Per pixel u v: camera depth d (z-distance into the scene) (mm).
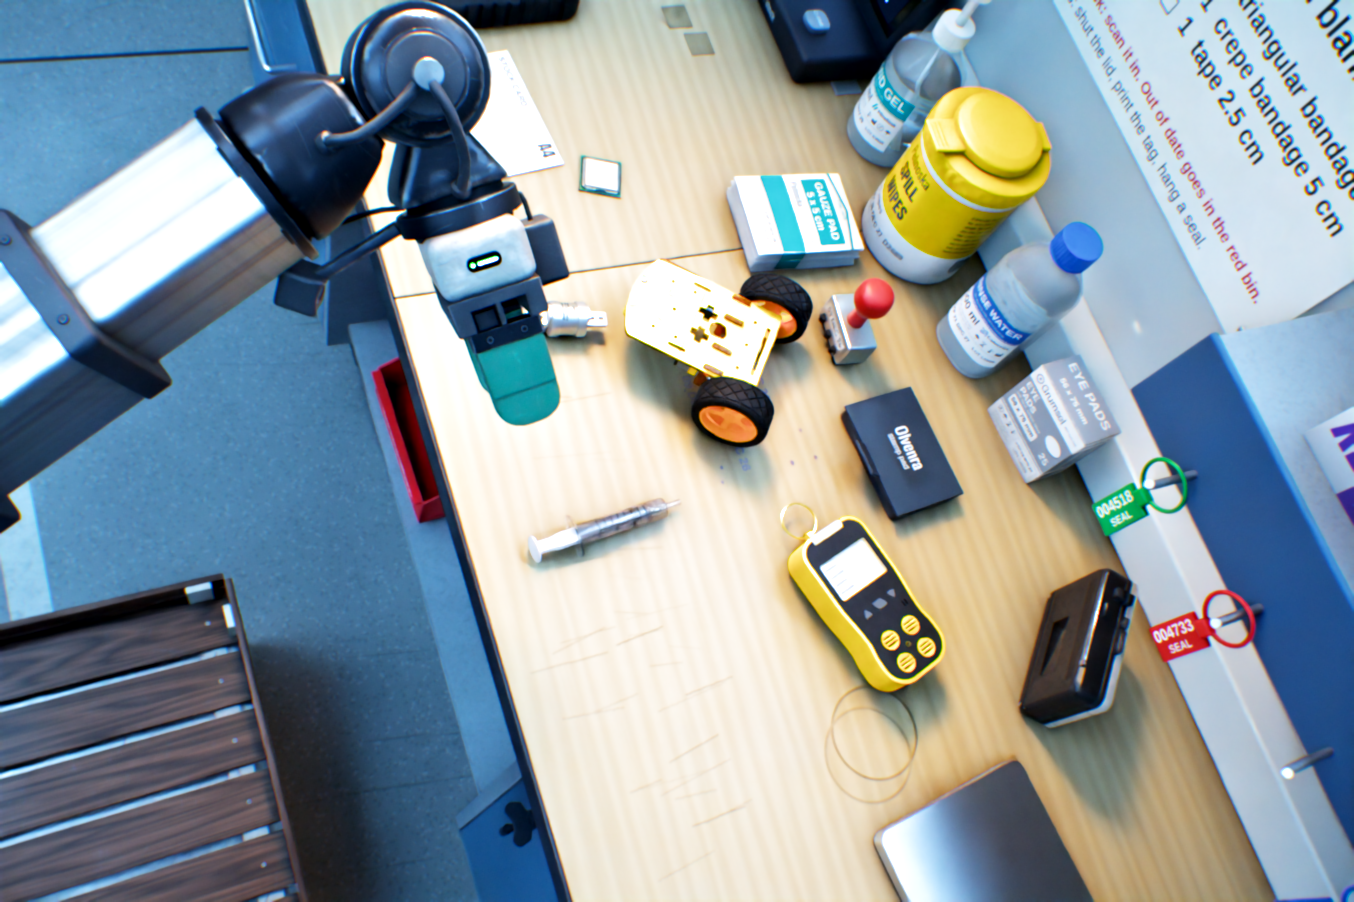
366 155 579
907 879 834
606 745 820
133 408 1666
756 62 1115
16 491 1574
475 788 1612
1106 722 955
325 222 591
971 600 960
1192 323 943
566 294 951
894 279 1065
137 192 561
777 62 1124
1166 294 961
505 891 1258
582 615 851
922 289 1071
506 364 633
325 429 1742
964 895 843
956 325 1020
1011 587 977
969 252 1030
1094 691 864
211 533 1633
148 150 565
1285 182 836
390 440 1597
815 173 1085
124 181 561
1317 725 670
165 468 1647
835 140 1108
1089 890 893
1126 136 959
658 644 861
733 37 1119
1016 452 1021
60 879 1194
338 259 635
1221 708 949
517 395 642
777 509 936
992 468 1018
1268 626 687
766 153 1076
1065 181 1038
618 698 836
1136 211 972
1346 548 659
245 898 1239
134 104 1848
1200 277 921
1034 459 1003
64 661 1272
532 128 1001
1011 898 853
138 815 1238
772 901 815
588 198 994
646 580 877
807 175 1044
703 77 1087
